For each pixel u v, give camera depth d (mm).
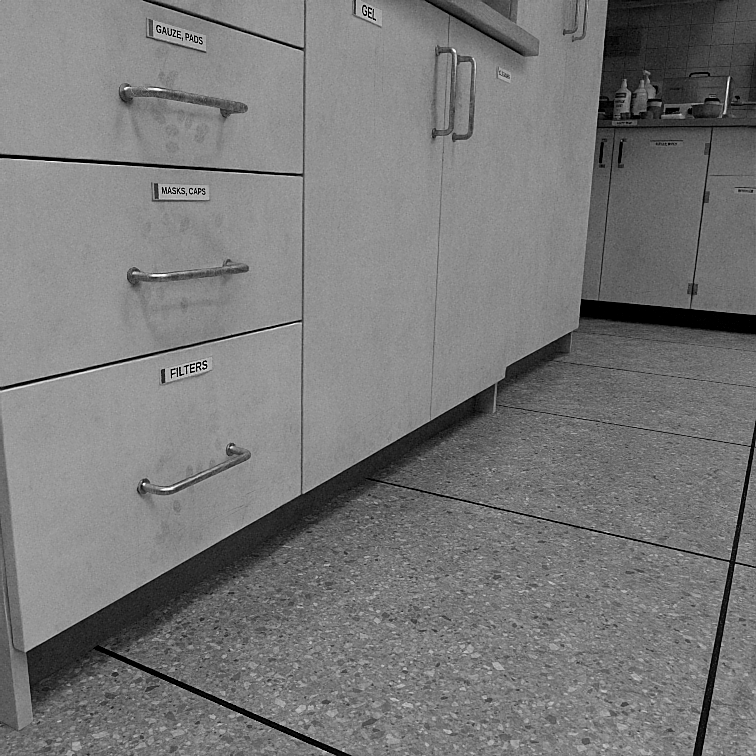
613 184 3370
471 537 1216
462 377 1644
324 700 811
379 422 1319
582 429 1813
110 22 704
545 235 2188
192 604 993
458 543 1193
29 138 647
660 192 3281
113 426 779
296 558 1128
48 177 669
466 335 1630
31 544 708
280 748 738
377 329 1264
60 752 722
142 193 769
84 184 705
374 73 1139
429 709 802
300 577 1072
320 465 1161
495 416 1901
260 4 887
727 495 1423
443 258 1464
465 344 1633
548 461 1583
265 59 910
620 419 1907
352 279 1168
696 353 2794
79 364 729
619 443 1715
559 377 2344
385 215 1233
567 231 2397
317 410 1131
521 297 2068
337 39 1039
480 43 1478
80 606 772
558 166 2208
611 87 3831
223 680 839
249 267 940
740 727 785
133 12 726
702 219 3221
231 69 860
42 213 669
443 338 1520
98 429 761
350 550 1159
